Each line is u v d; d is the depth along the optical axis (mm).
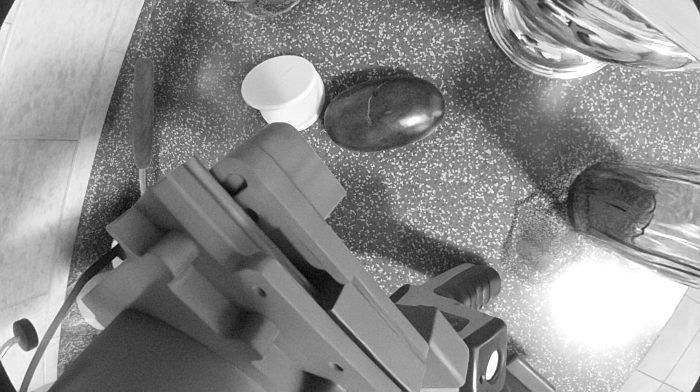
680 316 1038
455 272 287
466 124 308
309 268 67
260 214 60
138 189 401
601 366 300
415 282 334
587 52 152
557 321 307
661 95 265
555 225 299
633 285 287
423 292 231
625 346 293
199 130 372
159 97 380
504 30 274
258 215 60
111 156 357
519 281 311
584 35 142
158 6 320
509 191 305
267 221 60
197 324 57
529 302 311
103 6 280
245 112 357
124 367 57
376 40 318
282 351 63
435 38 305
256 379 63
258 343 54
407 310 87
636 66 144
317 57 332
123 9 301
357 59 324
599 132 282
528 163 299
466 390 160
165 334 63
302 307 52
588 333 301
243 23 346
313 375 64
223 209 55
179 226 50
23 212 294
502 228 310
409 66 314
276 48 341
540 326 311
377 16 315
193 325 58
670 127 266
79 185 350
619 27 132
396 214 331
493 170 307
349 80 328
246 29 346
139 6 316
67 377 57
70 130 310
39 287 347
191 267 56
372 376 58
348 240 346
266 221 60
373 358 62
